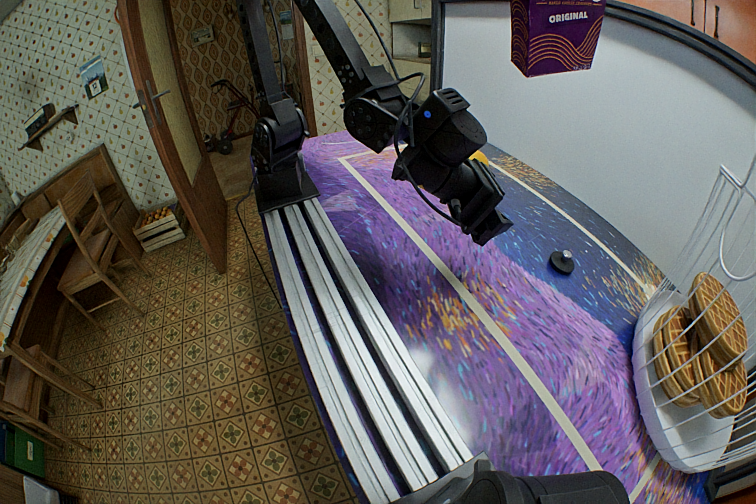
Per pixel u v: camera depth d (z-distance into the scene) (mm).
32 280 551
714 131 148
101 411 759
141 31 555
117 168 1372
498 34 573
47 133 822
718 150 154
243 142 3114
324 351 310
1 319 291
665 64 193
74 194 717
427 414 249
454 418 267
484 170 320
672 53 160
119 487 509
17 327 393
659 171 327
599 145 465
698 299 168
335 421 249
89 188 853
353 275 397
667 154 291
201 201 1307
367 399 266
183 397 909
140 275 1462
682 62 148
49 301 983
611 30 268
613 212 491
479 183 305
